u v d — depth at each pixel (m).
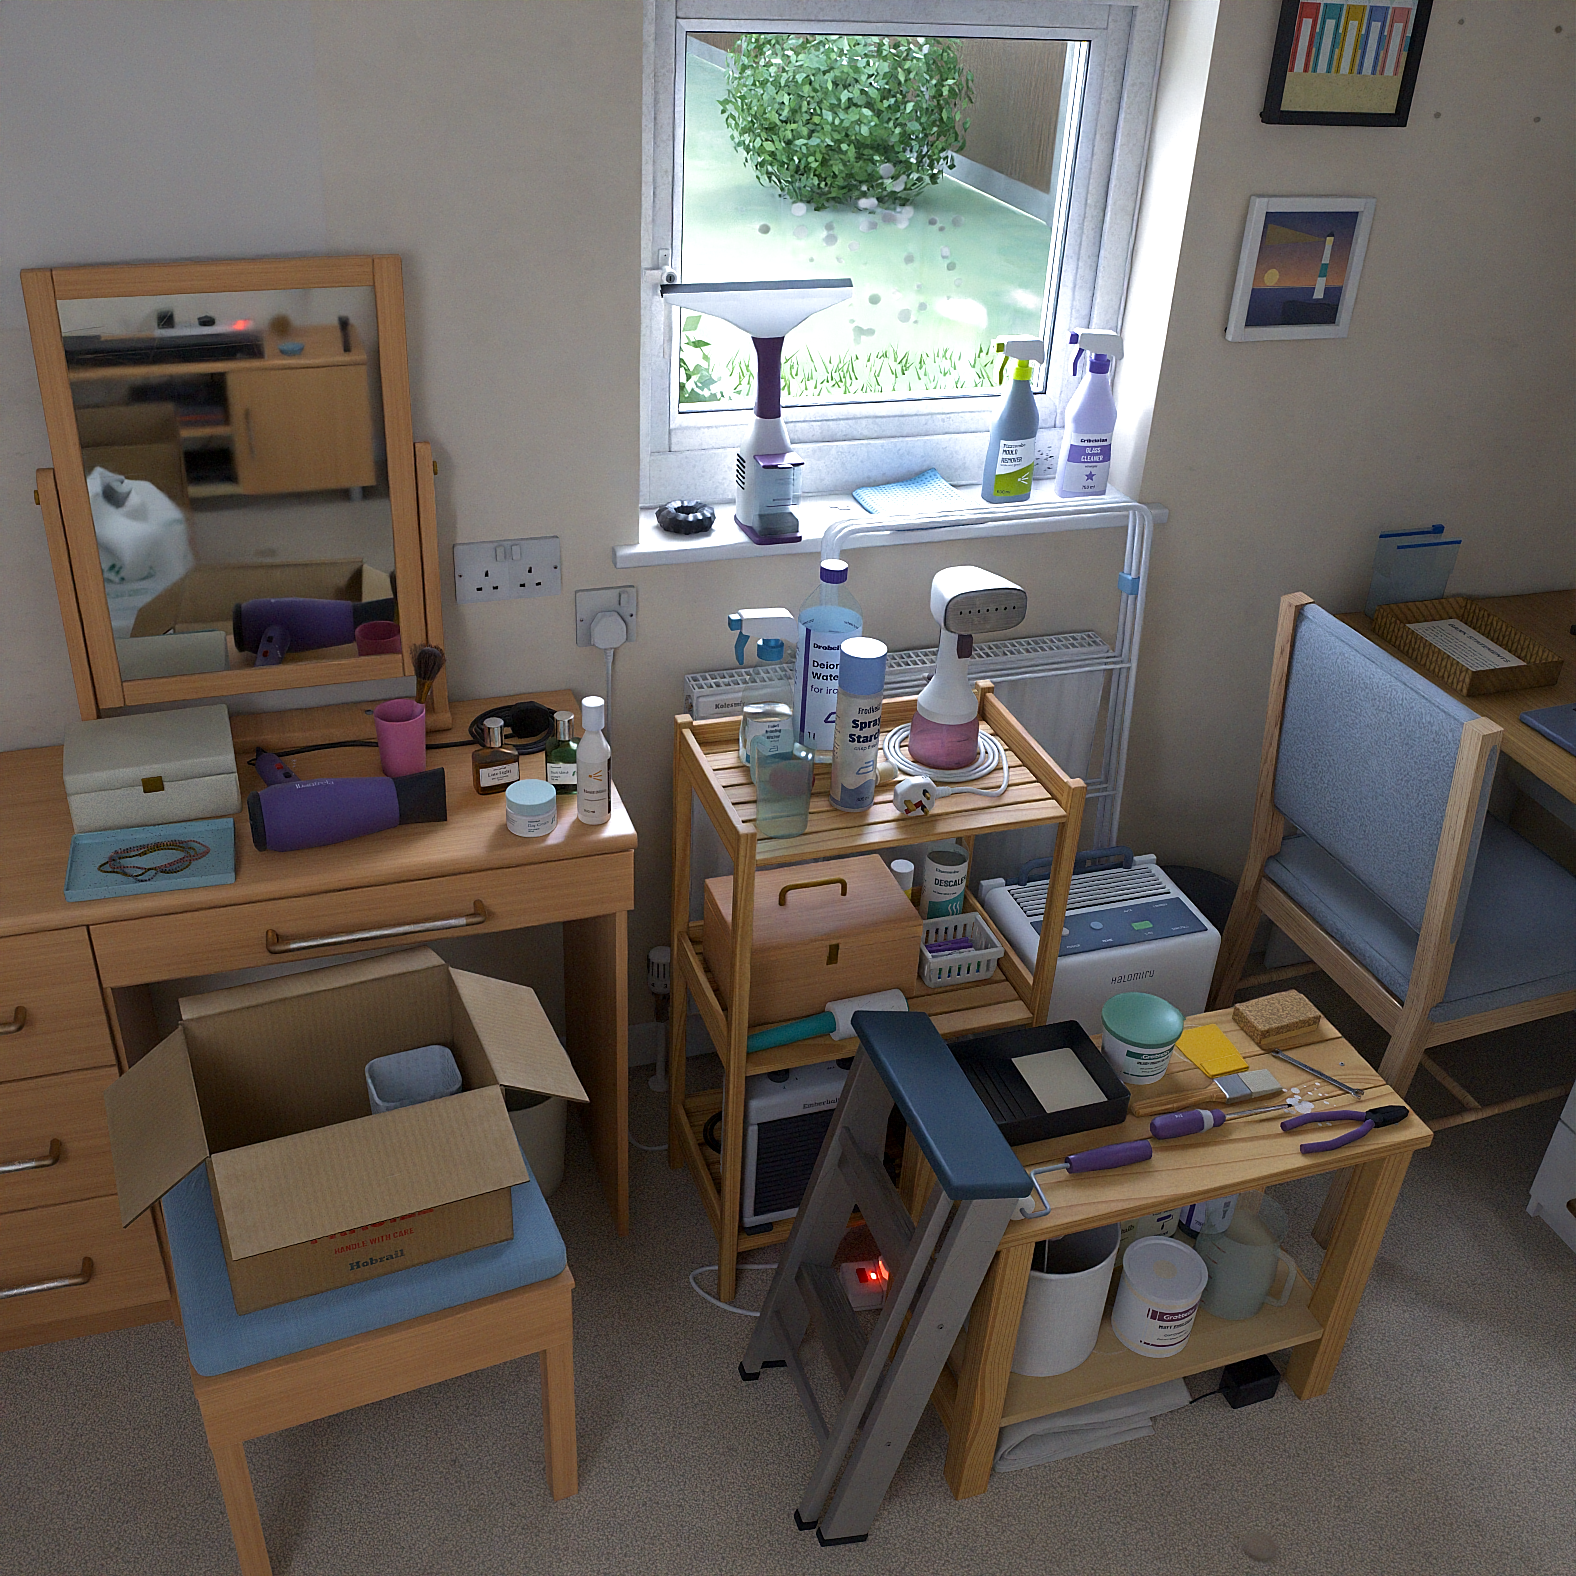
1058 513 2.303
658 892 2.570
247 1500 1.764
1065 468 2.460
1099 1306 2.004
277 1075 1.812
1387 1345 2.278
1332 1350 2.143
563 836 1.979
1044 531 2.420
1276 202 2.260
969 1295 1.784
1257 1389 2.161
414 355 2.014
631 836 1.992
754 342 2.197
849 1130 1.948
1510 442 2.666
